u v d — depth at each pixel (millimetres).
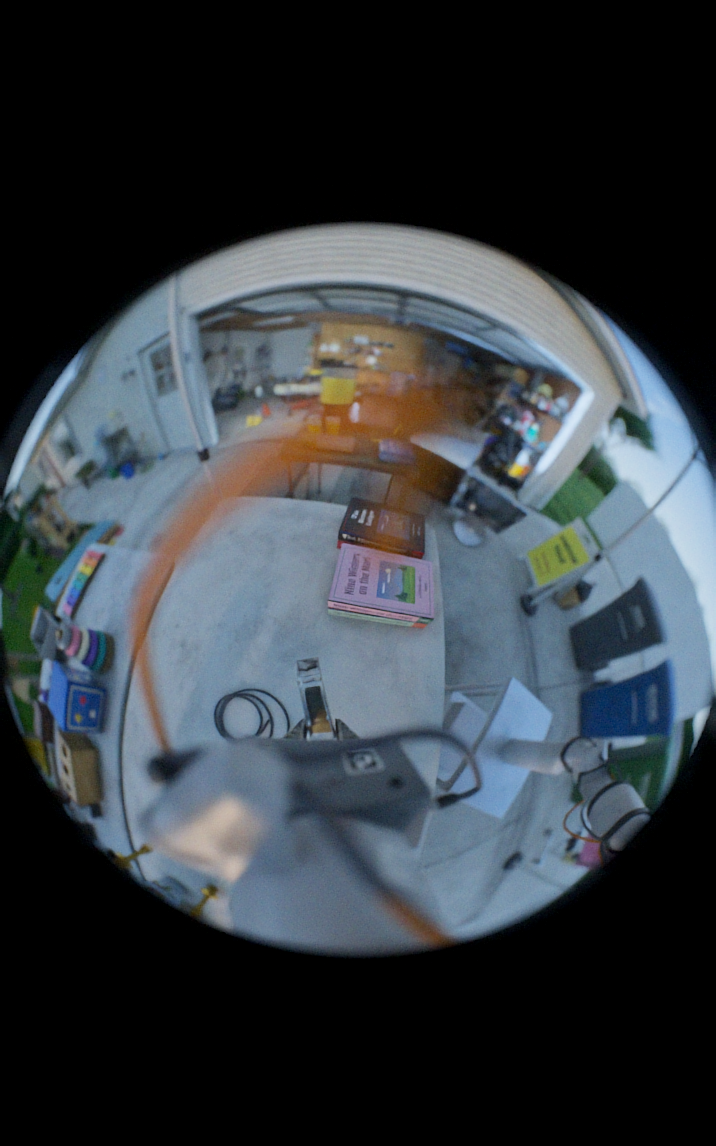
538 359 965
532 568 1559
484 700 1066
